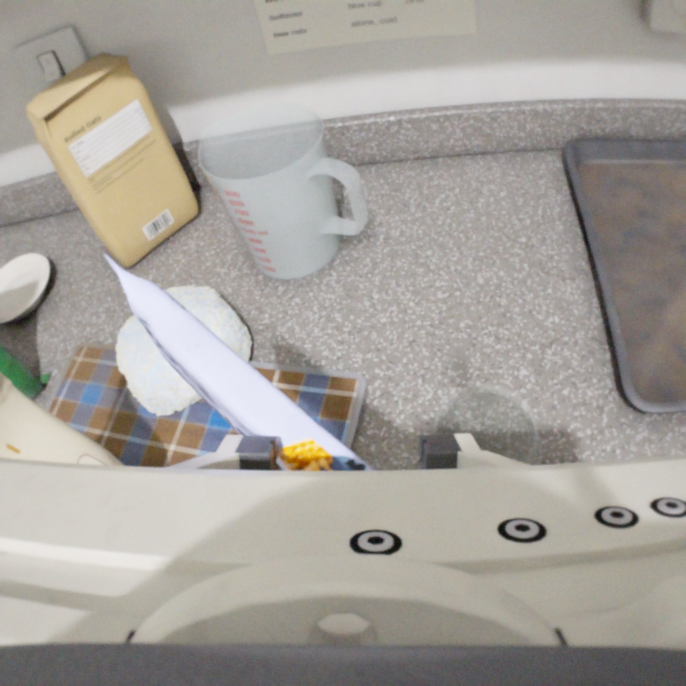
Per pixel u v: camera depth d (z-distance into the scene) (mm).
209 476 113
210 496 105
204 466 140
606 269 506
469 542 87
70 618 65
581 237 536
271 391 180
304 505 102
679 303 470
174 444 481
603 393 440
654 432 412
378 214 601
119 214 573
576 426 430
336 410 473
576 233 540
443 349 493
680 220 524
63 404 528
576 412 436
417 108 601
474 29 519
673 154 566
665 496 97
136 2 500
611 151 578
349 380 487
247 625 55
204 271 599
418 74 570
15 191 684
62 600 73
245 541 89
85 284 627
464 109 586
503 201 581
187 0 502
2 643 57
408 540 89
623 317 474
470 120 593
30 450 315
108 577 80
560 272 516
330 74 575
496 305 509
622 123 574
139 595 76
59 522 91
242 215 497
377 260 564
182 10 512
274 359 519
